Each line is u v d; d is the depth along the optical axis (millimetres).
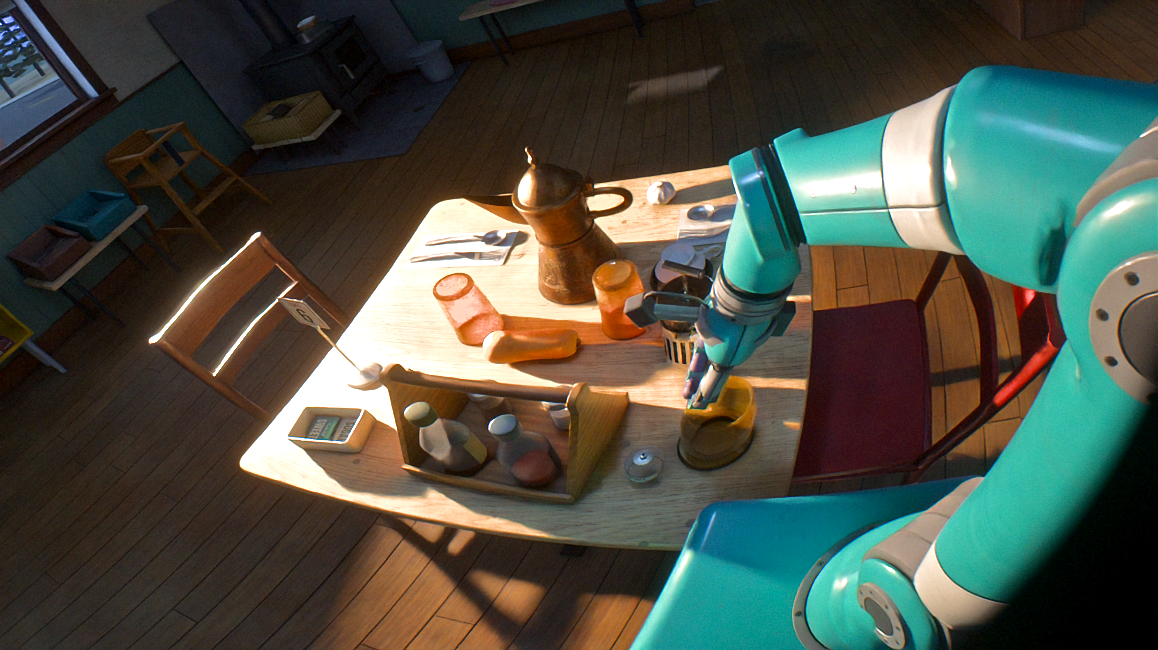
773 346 479
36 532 1499
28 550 1400
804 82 1772
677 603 201
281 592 1002
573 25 3427
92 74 3439
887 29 1588
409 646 695
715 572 210
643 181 934
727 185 787
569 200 709
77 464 1867
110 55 3564
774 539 203
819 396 520
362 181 3150
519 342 709
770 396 419
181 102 3862
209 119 3989
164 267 3292
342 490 639
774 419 387
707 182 825
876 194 125
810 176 180
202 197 3705
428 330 892
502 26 3720
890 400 402
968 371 456
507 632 640
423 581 897
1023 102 54
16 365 2711
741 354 269
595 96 2701
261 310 2451
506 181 2463
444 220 1171
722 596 181
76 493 1686
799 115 1650
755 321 260
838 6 1988
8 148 3110
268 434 814
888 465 313
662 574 602
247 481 1505
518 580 786
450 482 568
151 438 1892
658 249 769
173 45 3862
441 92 3734
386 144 3419
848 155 150
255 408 1165
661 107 2290
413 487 595
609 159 2191
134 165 3350
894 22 1578
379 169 3183
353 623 824
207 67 4021
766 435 376
